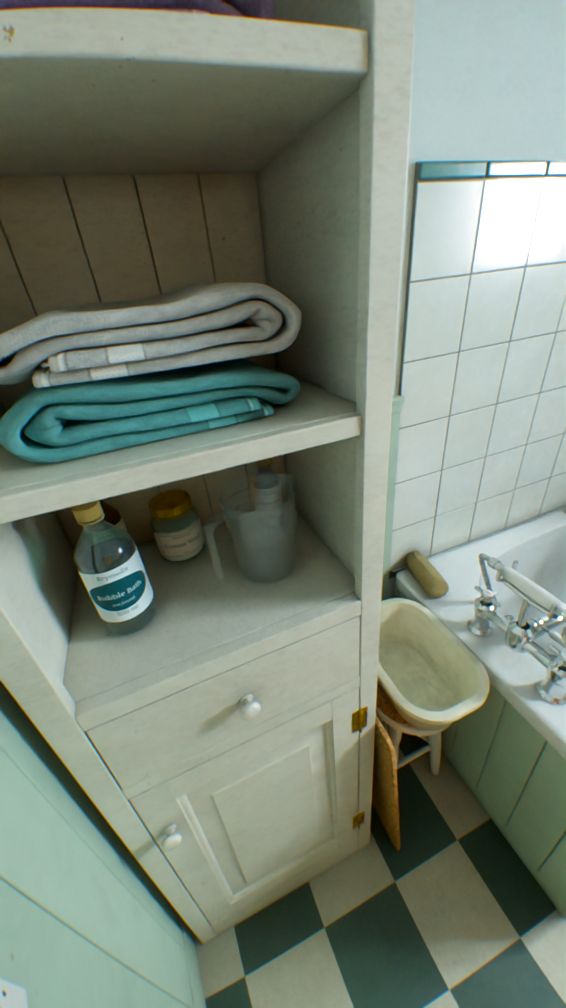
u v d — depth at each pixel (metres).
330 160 0.378
